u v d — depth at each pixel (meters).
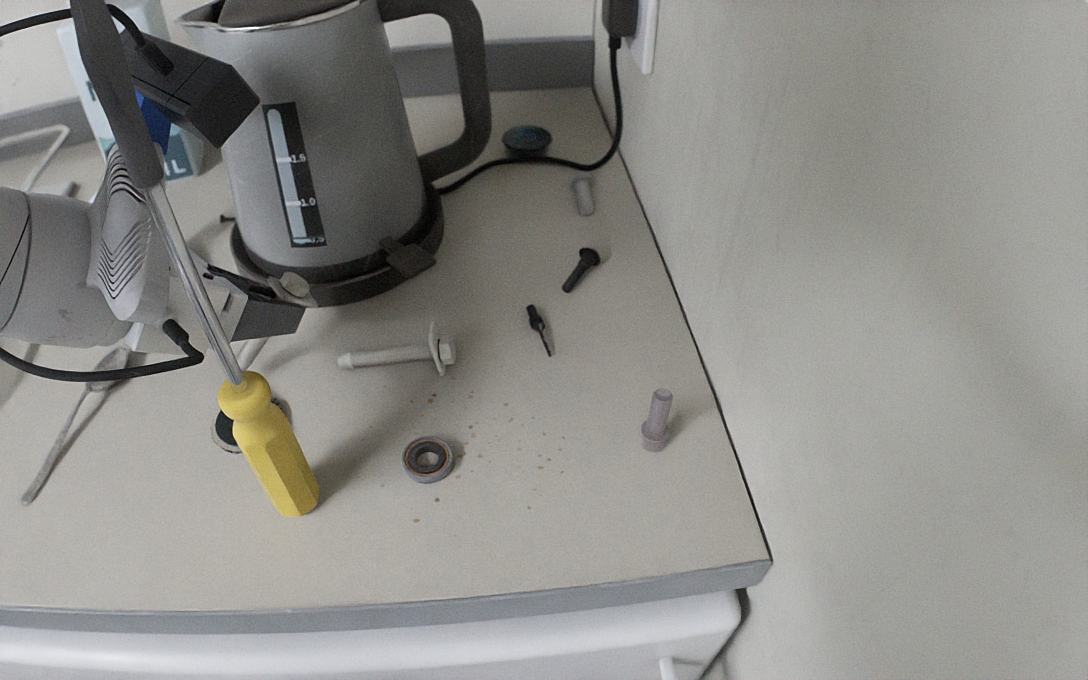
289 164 0.433
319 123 0.421
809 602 0.321
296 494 0.367
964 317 0.196
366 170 0.459
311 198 0.452
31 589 0.341
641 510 0.388
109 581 0.350
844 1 0.237
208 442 0.421
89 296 0.281
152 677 0.371
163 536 0.373
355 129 0.437
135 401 0.444
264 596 0.350
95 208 0.281
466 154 0.529
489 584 0.358
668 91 0.486
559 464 0.411
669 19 0.459
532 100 0.736
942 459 0.212
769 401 0.362
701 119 0.424
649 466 0.409
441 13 0.442
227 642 0.372
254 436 0.325
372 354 0.455
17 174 0.681
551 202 0.598
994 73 0.164
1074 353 0.148
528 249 0.552
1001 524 0.180
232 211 0.599
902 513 0.238
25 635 0.361
